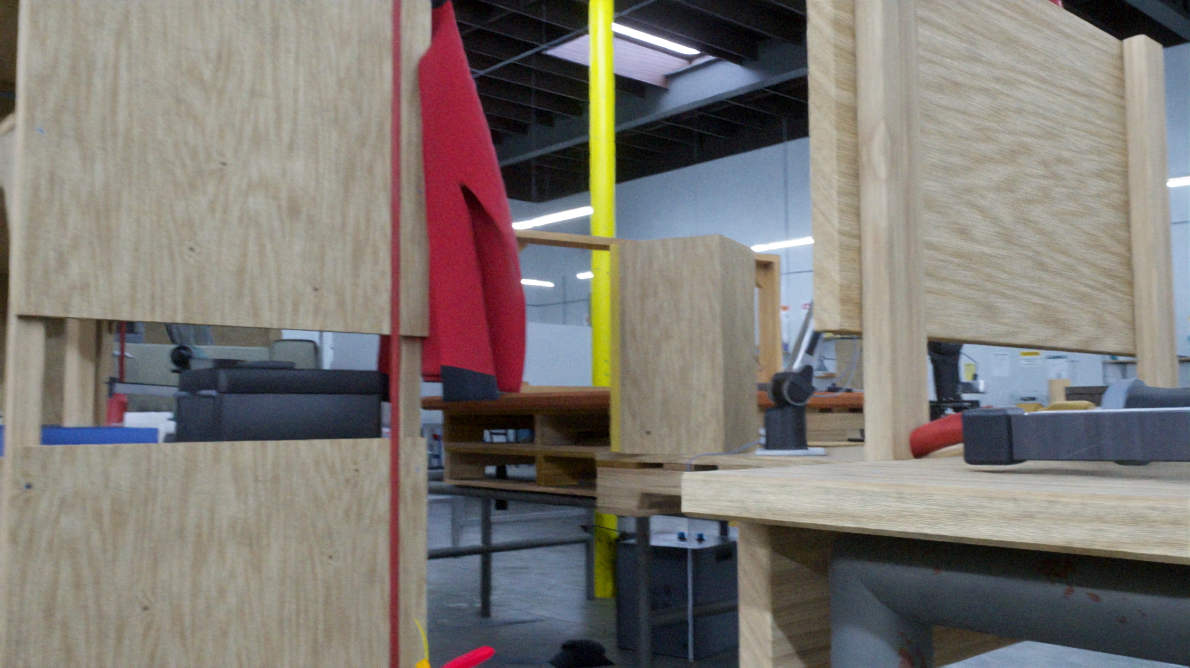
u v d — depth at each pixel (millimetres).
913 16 611
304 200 1722
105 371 3164
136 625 1507
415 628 1812
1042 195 748
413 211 1860
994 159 704
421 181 1875
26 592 1416
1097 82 823
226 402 1682
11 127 1513
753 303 2418
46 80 1471
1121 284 830
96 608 1473
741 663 474
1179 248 10689
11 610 1403
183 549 1558
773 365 3694
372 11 1829
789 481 411
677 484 2206
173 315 1569
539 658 3536
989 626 395
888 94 588
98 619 1474
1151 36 10942
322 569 1704
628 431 2295
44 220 1459
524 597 4717
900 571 416
